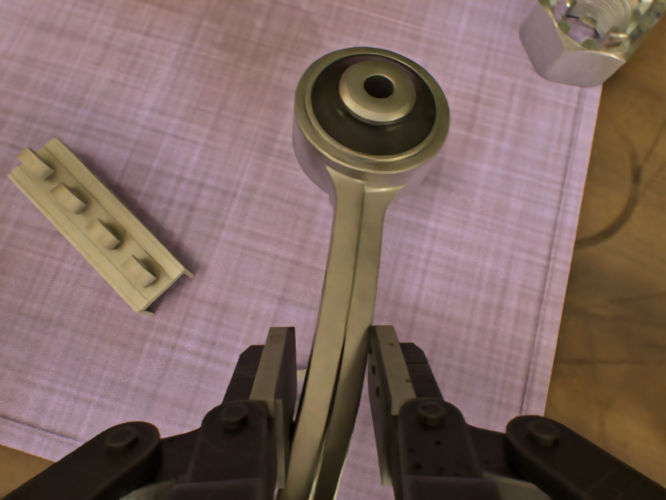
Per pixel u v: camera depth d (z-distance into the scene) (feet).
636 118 0.702
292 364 0.384
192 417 0.565
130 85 0.664
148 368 0.576
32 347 0.576
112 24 0.686
